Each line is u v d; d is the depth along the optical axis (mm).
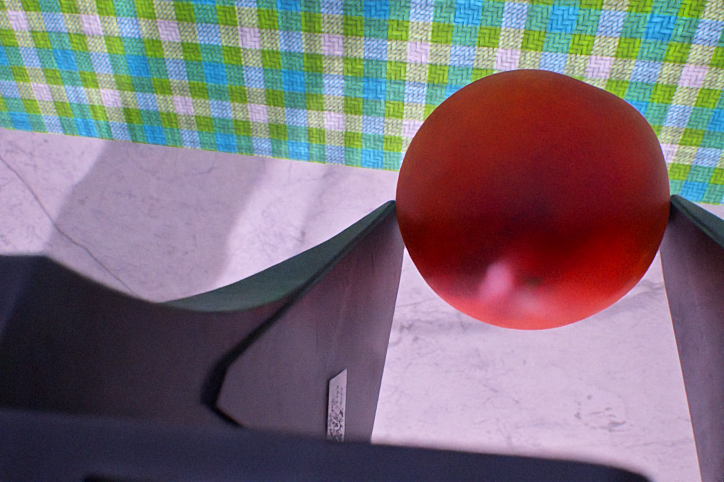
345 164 255
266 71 233
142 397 57
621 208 114
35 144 277
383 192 263
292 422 90
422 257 130
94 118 260
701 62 206
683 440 339
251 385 77
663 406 324
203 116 251
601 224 114
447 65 221
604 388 322
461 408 353
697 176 233
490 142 117
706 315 110
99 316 51
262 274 101
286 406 88
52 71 249
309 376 96
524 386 331
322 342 101
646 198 117
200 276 316
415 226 128
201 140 259
